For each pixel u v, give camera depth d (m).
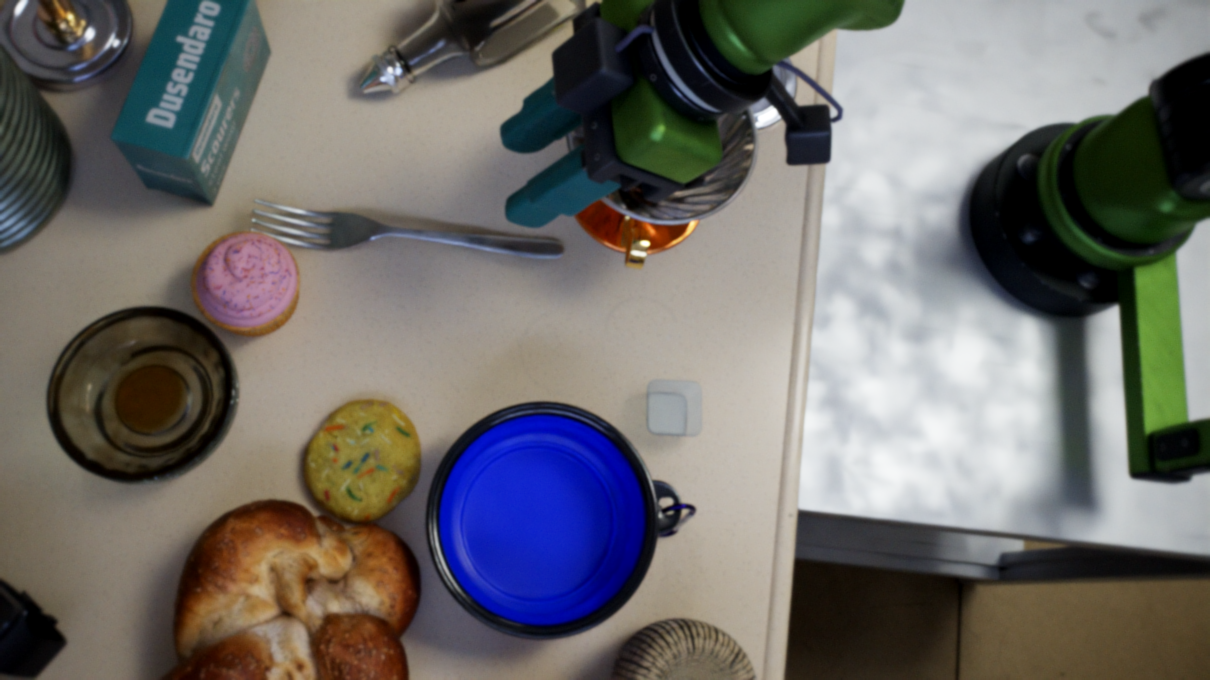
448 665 0.594
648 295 0.673
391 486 0.607
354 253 0.655
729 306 0.679
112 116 0.658
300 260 0.649
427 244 0.663
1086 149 0.823
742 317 0.678
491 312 0.656
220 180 0.649
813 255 0.694
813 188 0.708
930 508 0.853
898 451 0.863
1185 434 0.758
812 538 1.384
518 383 0.646
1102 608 1.566
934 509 0.853
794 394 0.665
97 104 0.659
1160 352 0.822
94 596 0.580
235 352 0.628
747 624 0.623
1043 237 0.884
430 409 0.634
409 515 0.615
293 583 0.546
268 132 0.669
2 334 0.612
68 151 0.634
